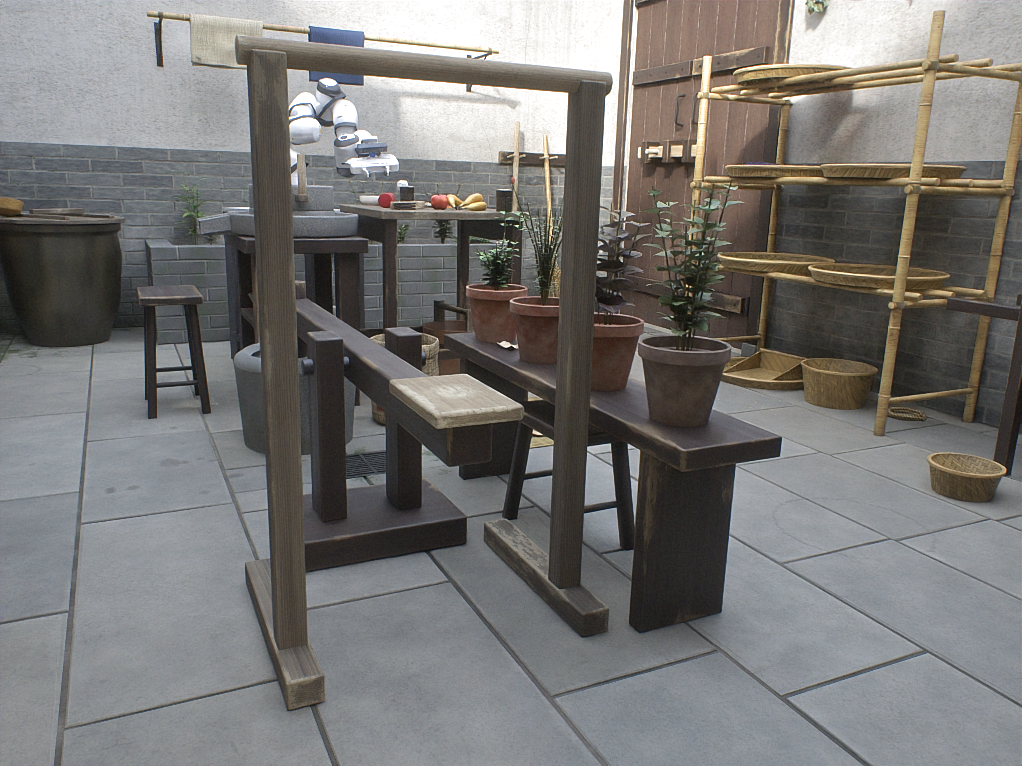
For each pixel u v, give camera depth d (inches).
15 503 81.53
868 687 55.24
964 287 120.89
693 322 58.99
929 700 54.05
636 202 194.73
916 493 91.25
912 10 125.04
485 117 199.10
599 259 68.62
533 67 53.03
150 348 109.38
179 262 156.38
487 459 52.21
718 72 165.42
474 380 56.70
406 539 72.28
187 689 52.92
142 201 170.63
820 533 79.82
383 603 64.26
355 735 48.98
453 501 85.07
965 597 68.03
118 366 139.77
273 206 47.51
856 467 99.26
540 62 202.12
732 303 165.27
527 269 213.59
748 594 67.40
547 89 54.09
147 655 56.52
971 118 117.89
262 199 47.16
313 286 129.58
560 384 60.30
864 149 134.81
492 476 92.66
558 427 61.11
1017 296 108.36
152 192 171.06
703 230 55.14
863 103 134.30
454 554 73.01
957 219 121.03
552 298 81.63
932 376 126.80
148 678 53.97
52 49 158.02
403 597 65.26
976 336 117.90
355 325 116.64
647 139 188.82
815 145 144.01
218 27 158.10
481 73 51.40
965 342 121.41
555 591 63.27
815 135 143.84
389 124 189.33
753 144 158.07
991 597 68.17
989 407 118.95
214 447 100.26
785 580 70.01
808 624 63.02
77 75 160.71
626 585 68.25
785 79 126.19
